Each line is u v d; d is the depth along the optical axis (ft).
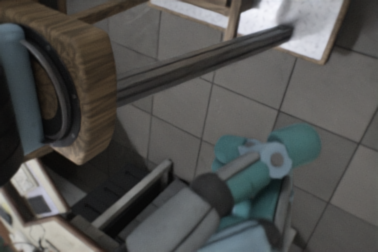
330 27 3.525
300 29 3.700
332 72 4.245
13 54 1.138
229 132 5.530
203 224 0.456
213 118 5.597
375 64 3.941
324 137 4.654
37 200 5.468
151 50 5.745
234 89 5.144
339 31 3.615
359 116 4.280
